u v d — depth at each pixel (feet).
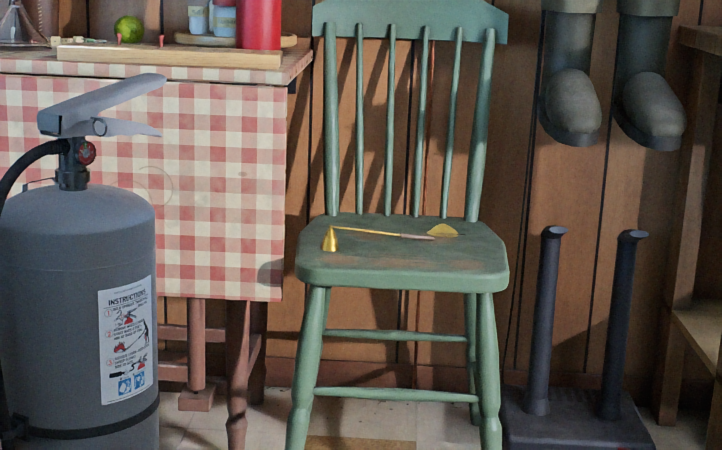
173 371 5.905
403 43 6.733
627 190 6.921
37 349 4.100
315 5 6.351
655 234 6.991
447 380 7.309
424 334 6.624
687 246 6.670
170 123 5.398
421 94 6.431
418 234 6.026
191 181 5.475
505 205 6.985
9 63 5.433
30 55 5.650
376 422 6.888
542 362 6.488
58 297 4.033
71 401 4.155
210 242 5.559
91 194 4.188
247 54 5.441
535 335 6.467
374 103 6.844
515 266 7.094
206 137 5.409
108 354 4.167
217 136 5.405
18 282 4.053
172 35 6.787
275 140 5.397
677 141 5.568
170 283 5.630
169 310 7.293
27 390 4.168
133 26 6.405
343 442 6.583
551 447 6.244
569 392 6.925
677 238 6.741
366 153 6.935
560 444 6.240
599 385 7.267
